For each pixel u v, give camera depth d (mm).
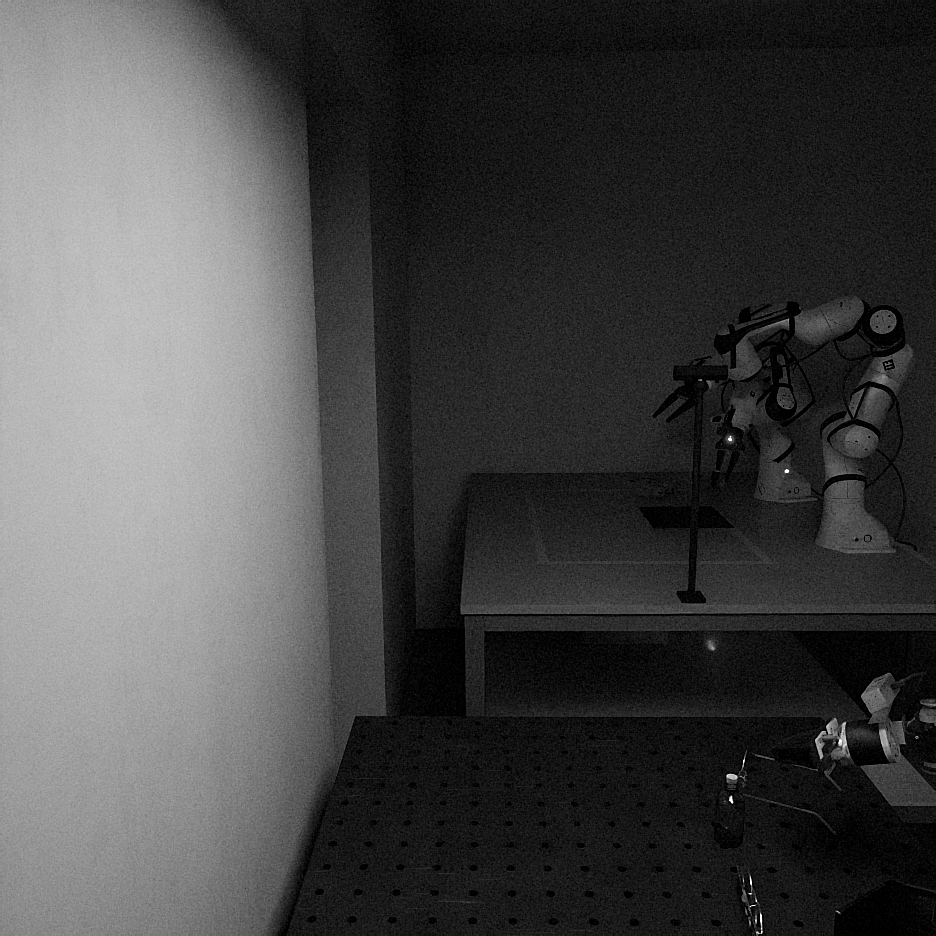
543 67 3553
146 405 811
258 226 1224
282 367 1364
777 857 1201
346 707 2766
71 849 657
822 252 3674
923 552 3919
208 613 989
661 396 3805
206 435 986
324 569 1712
